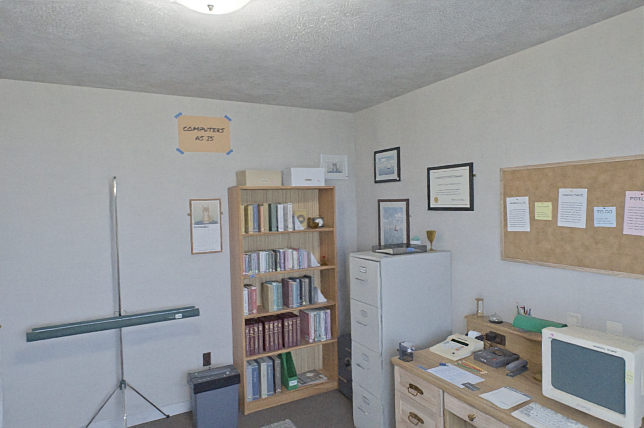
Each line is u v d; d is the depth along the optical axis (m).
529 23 2.075
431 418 2.174
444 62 2.638
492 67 2.648
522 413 1.753
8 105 2.763
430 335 2.923
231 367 3.191
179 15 1.891
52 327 2.735
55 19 1.901
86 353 3.006
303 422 3.139
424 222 3.258
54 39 2.126
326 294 3.812
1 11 1.811
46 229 2.877
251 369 3.315
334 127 3.985
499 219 2.643
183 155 3.312
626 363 1.555
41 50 2.269
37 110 2.840
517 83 2.495
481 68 2.723
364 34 2.161
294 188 3.466
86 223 2.993
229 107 3.486
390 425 2.763
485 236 2.745
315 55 2.453
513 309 2.577
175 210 3.289
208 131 3.404
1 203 2.753
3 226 2.760
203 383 2.944
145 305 3.193
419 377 2.238
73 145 2.946
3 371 2.773
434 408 2.151
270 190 3.648
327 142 3.950
